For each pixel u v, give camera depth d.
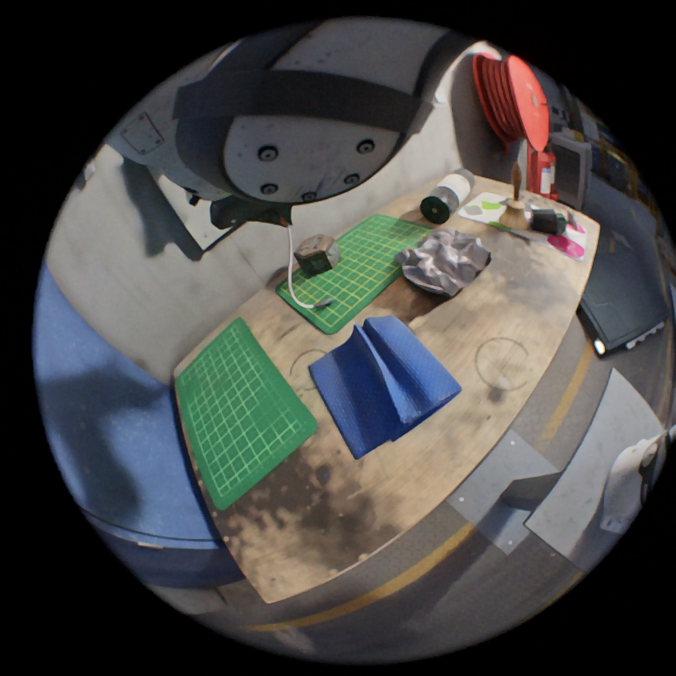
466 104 0.544
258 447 0.327
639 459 0.122
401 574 0.704
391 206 0.639
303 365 0.396
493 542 0.670
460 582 0.597
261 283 0.565
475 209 0.528
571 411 0.875
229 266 0.486
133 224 0.281
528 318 0.325
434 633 0.391
